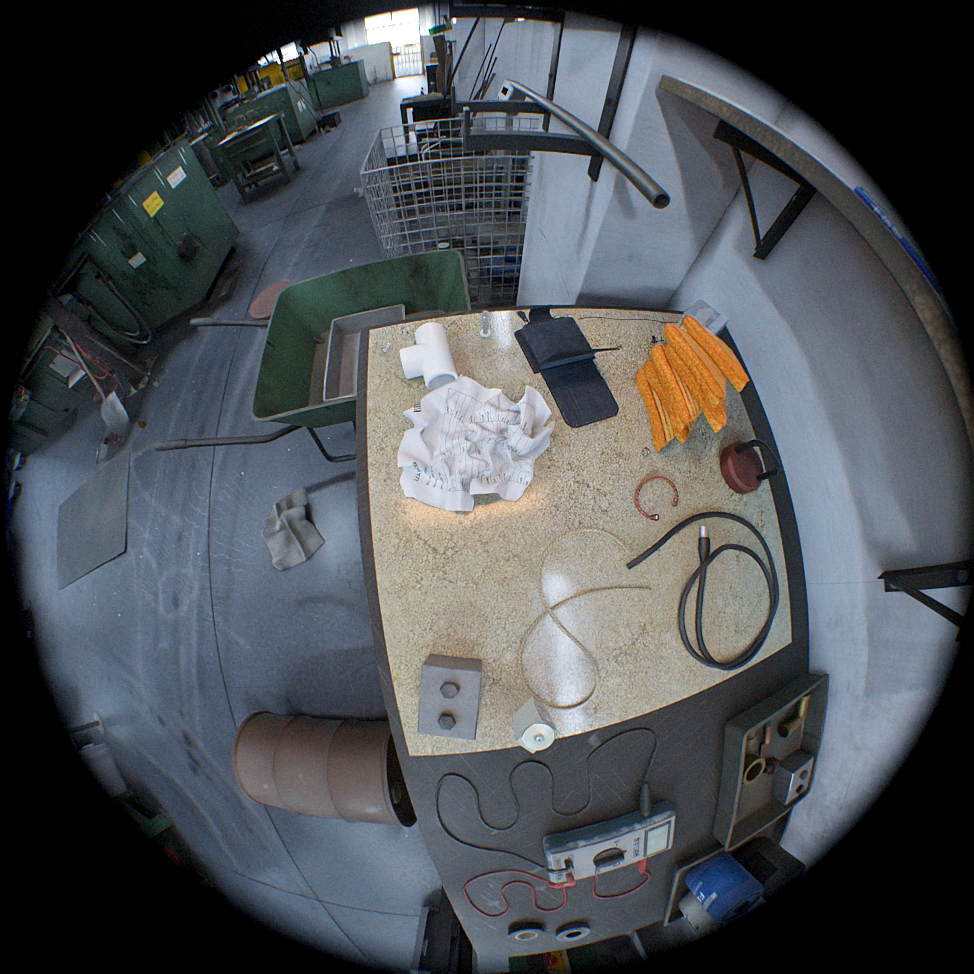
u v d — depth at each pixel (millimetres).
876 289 154
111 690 814
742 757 247
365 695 1000
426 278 936
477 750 298
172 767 766
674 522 366
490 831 268
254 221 1688
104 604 952
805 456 359
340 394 968
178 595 1029
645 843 227
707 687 317
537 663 326
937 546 127
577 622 337
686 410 306
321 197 1722
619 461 382
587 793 285
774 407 409
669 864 237
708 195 326
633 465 381
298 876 675
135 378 1233
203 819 691
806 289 270
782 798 227
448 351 373
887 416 197
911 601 159
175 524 1106
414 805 276
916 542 161
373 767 654
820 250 214
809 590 356
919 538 157
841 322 232
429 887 743
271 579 1083
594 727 307
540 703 308
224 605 1041
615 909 209
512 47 667
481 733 304
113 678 842
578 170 415
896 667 158
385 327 420
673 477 380
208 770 812
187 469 1172
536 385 402
